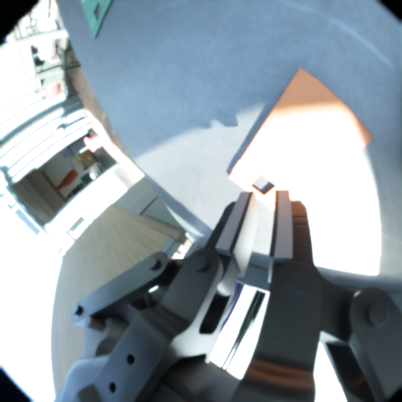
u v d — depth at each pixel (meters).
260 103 0.053
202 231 0.219
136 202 0.956
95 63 0.062
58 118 1.156
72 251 0.824
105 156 2.551
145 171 0.173
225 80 0.052
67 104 1.203
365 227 0.058
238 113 0.063
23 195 1.161
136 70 0.062
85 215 1.771
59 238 1.365
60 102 1.085
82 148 2.473
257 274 0.199
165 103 0.078
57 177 2.421
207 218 0.175
